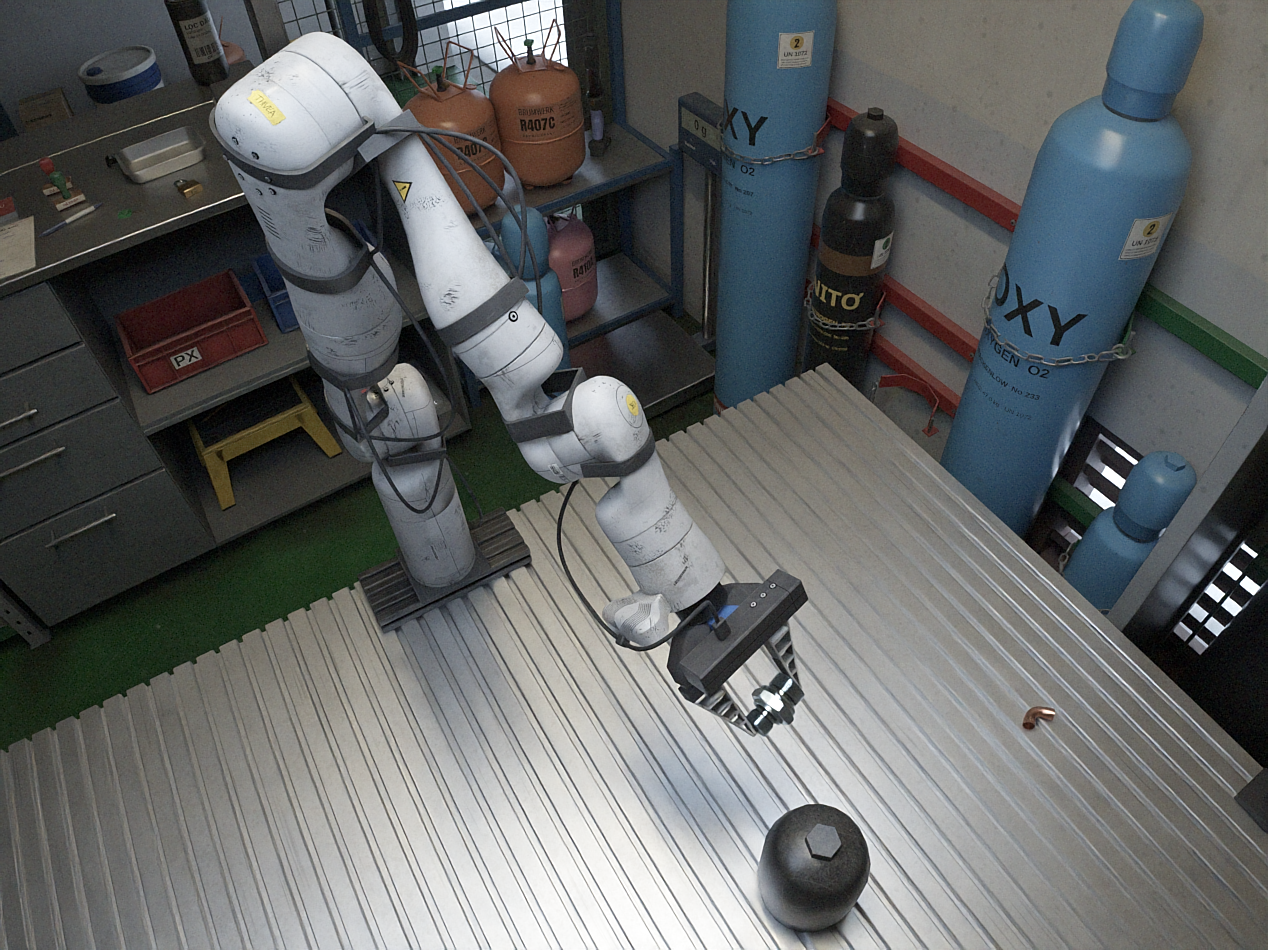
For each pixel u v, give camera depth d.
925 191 1.758
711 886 0.919
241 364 2.035
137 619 2.170
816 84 1.688
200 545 2.183
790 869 0.796
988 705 1.057
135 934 0.894
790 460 1.325
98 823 0.989
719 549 1.217
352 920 0.905
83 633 2.145
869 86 1.756
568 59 2.644
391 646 1.131
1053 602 1.137
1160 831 0.930
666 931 0.890
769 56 1.627
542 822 0.972
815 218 2.108
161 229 1.627
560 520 0.822
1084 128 1.147
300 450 2.446
